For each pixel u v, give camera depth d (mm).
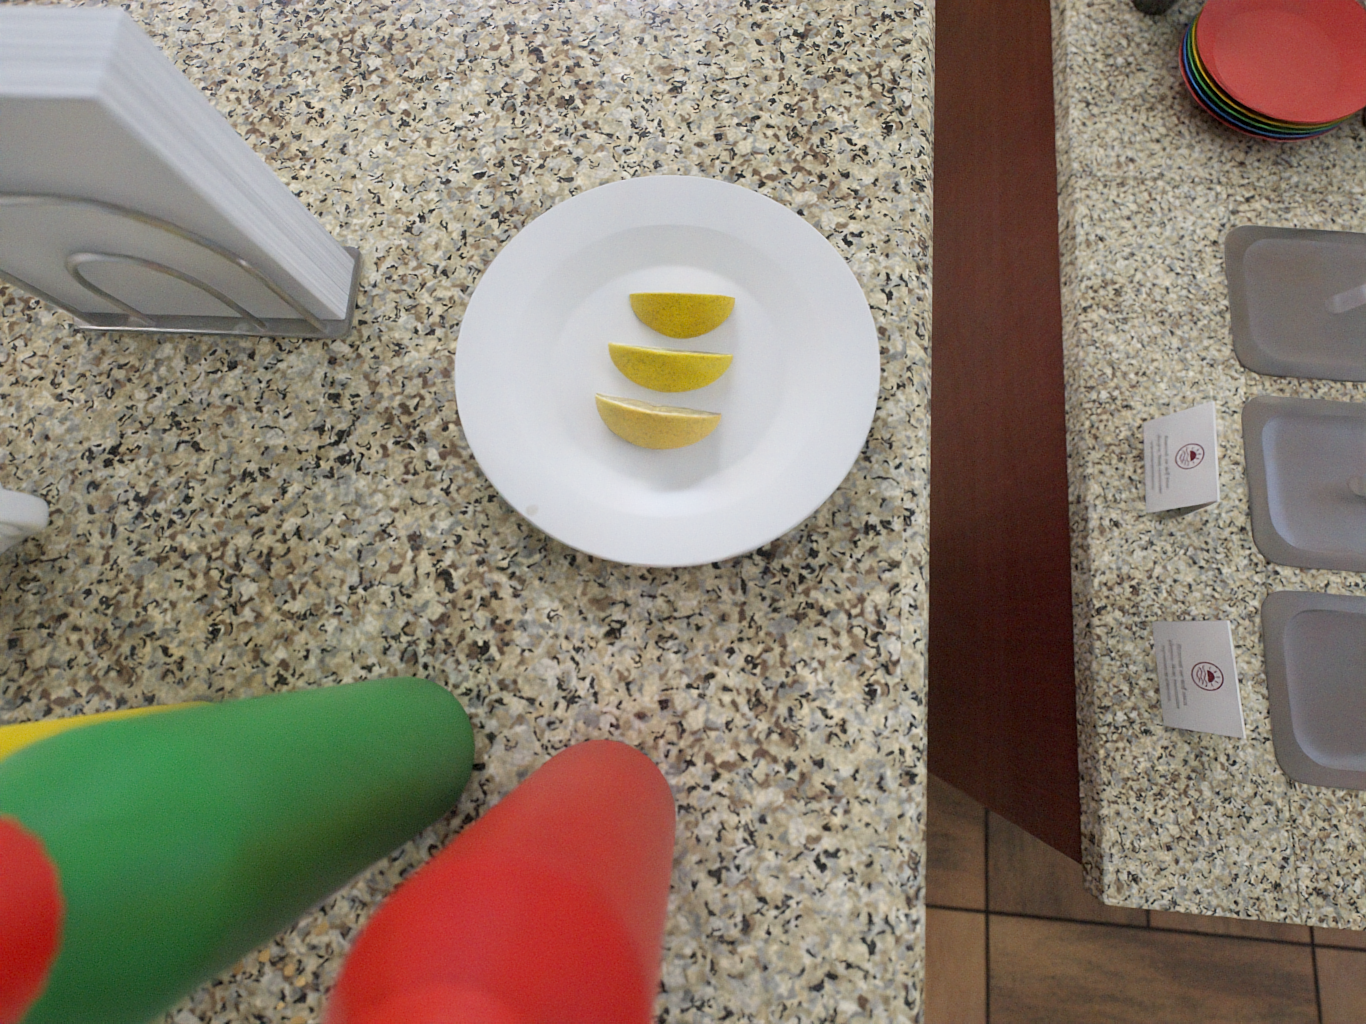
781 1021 235
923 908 251
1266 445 553
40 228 231
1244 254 587
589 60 329
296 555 275
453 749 231
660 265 295
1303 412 554
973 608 774
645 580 271
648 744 257
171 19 337
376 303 300
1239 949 1034
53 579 273
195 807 120
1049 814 576
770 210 286
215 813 122
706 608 268
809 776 253
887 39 330
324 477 282
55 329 299
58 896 101
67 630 269
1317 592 521
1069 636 569
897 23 332
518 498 258
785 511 256
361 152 318
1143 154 615
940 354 970
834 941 241
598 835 146
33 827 105
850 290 276
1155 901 476
